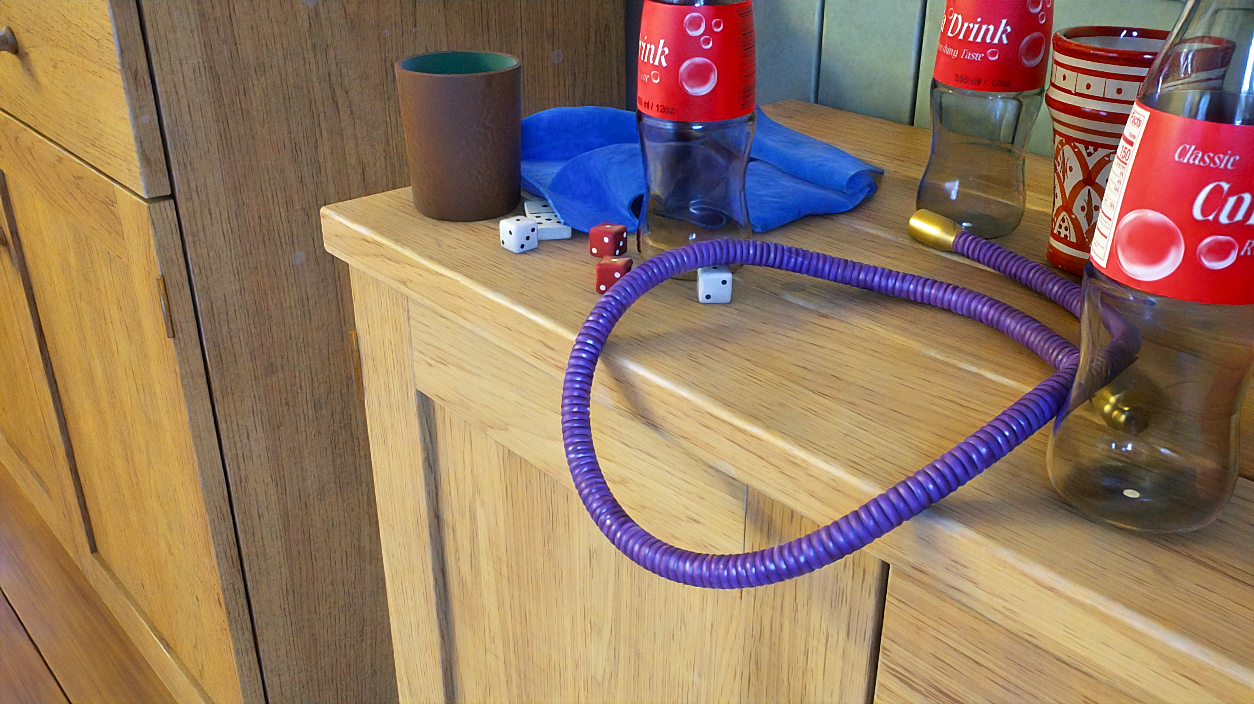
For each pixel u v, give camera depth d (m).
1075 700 0.381
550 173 0.736
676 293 0.562
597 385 0.515
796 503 0.436
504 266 0.595
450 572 0.747
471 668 0.766
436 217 0.660
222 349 0.893
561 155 0.764
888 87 0.879
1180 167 0.326
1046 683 0.388
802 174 0.692
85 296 1.062
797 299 0.557
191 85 0.810
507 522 0.667
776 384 0.473
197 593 1.067
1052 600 0.358
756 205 0.645
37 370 1.293
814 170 0.687
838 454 0.422
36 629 1.479
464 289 0.580
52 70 0.900
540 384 0.579
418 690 0.829
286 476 0.972
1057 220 0.582
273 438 0.951
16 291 1.253
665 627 0.571
